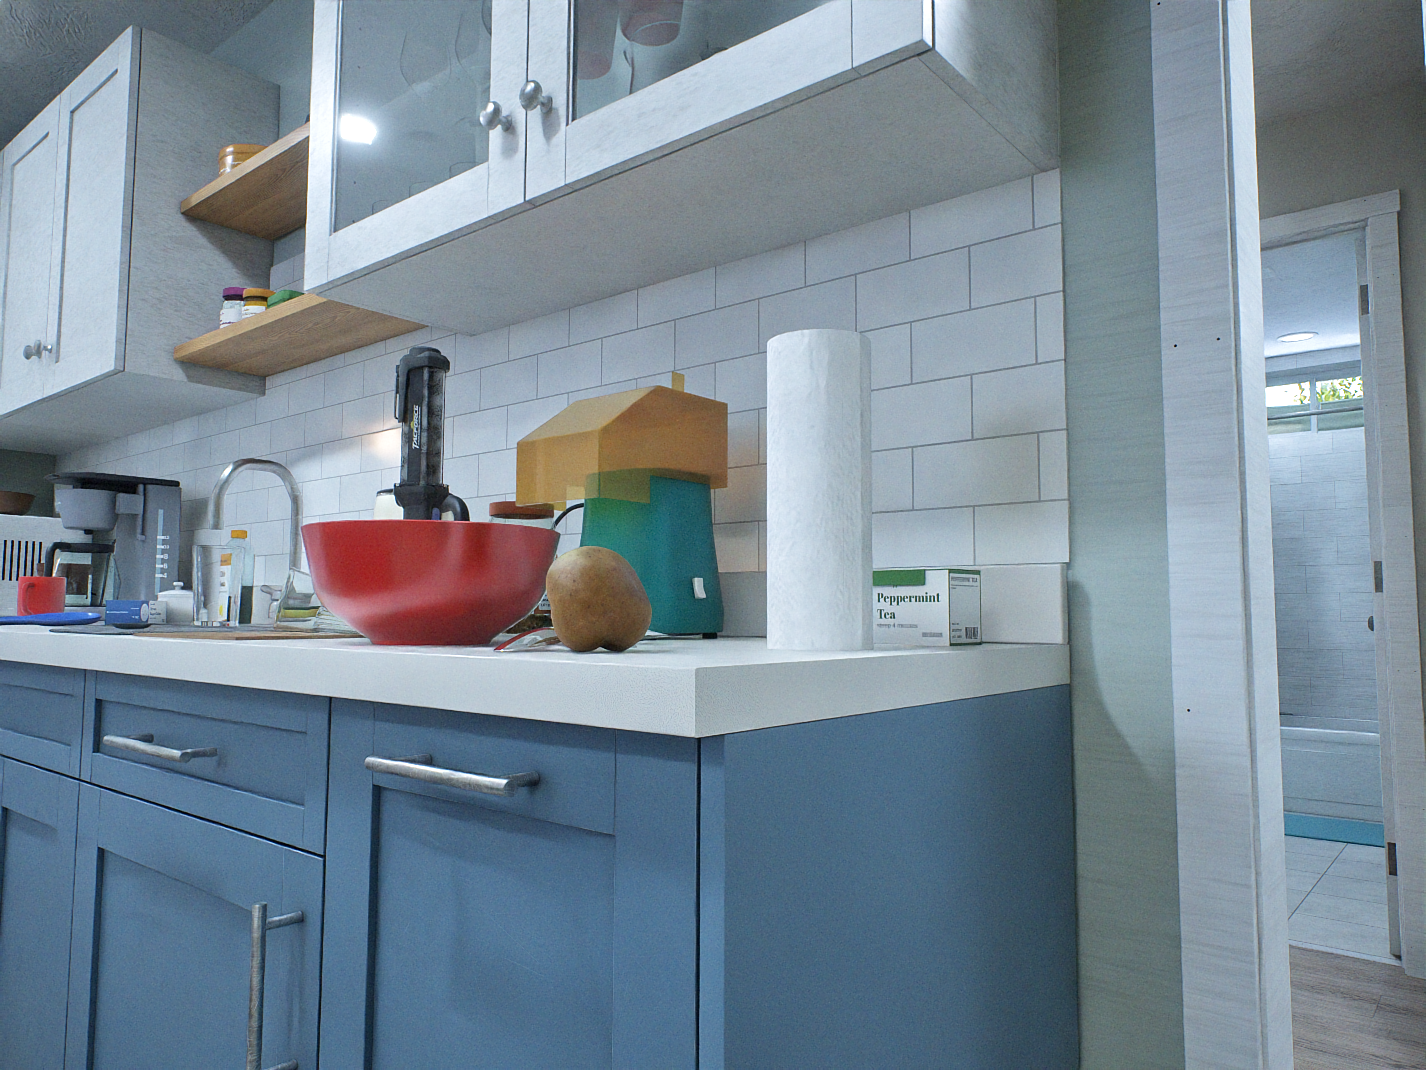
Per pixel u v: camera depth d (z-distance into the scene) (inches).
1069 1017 38.62
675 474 45.62
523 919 27.57
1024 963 35.53
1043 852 37.38
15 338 97.07
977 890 32.86
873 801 27.97
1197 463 37.72
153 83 81.91
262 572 86.26
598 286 58.00
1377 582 109.37
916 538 45.55
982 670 33.97
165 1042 41.64
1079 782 40.38
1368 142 108.57
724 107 38.45
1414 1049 84.04
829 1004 25.78
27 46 100.23
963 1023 31.62
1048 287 42.26
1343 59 101.38
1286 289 173.01
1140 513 39.51
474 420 67.89
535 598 37.42
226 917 38.85
